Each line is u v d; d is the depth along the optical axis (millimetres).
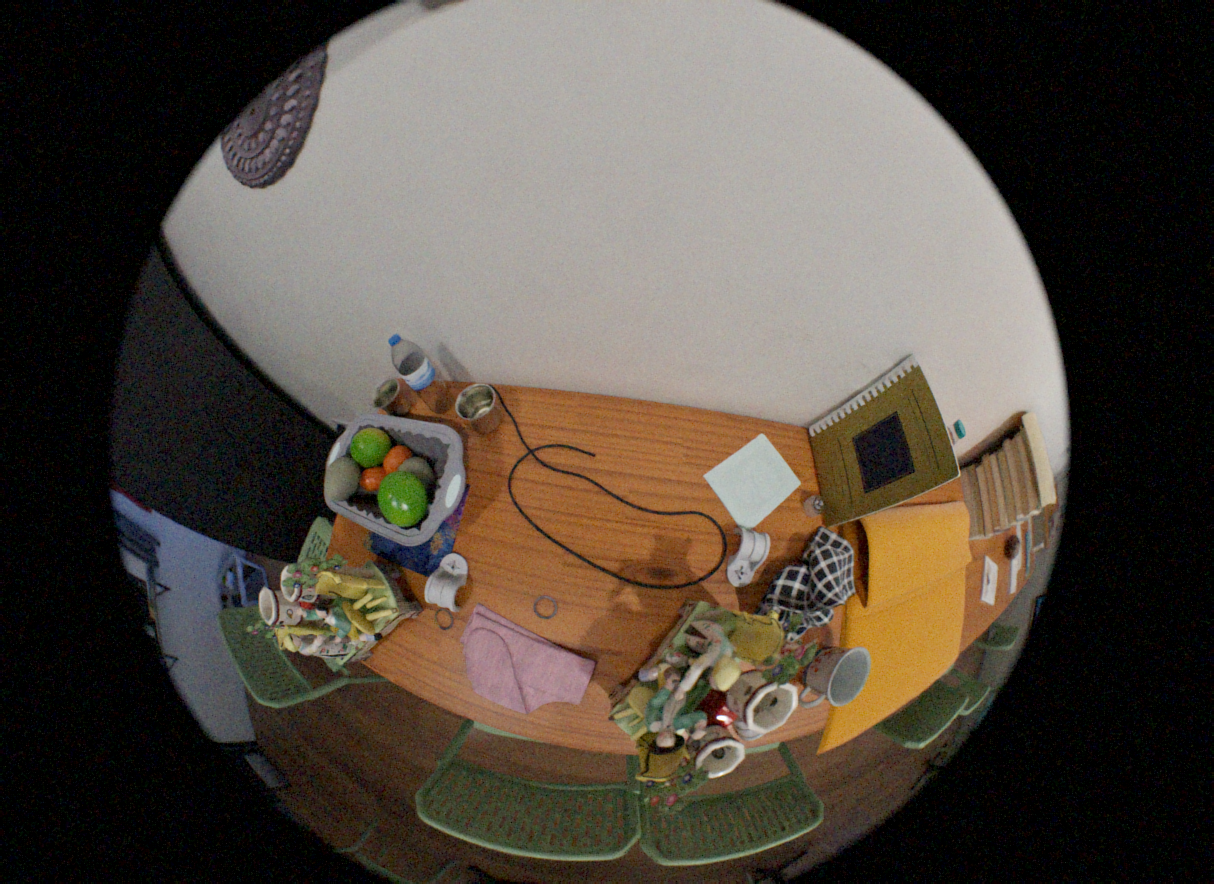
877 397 289
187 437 266
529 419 471
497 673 293
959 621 183
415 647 315
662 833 175
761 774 534
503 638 320
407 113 107
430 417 485
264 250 201
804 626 284
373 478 367
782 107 78
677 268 259
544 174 186
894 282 164
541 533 388
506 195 207
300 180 126
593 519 397
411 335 415
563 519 399
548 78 98
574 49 70
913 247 116
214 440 390
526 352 425
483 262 284
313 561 192
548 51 71
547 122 138
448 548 381
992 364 121
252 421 560
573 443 449
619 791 300
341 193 170
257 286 267
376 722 691
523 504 410
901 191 78
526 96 113
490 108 121
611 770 655
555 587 358
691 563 362
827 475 374
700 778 103
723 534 371
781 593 302
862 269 176
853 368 296
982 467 259
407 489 309
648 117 126
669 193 188
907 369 231
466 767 331
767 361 342
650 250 247
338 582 214
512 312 354
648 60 75
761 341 315
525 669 298
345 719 656
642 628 329
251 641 315
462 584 350
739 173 151
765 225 187
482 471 435
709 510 393
